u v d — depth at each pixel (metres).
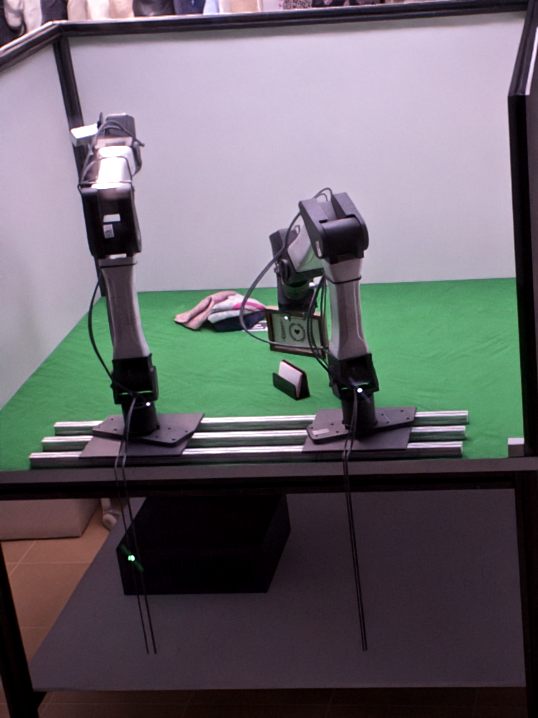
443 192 3.604
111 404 3.127
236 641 3.245
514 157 2.500
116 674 3.166
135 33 3.488
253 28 3.484
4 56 3.163
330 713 3.378
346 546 3.599
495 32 3.431
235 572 3.409
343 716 3.363
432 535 3.616
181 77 3.550
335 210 2.737
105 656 3.234
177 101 3.576
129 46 3.532
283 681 3.089
